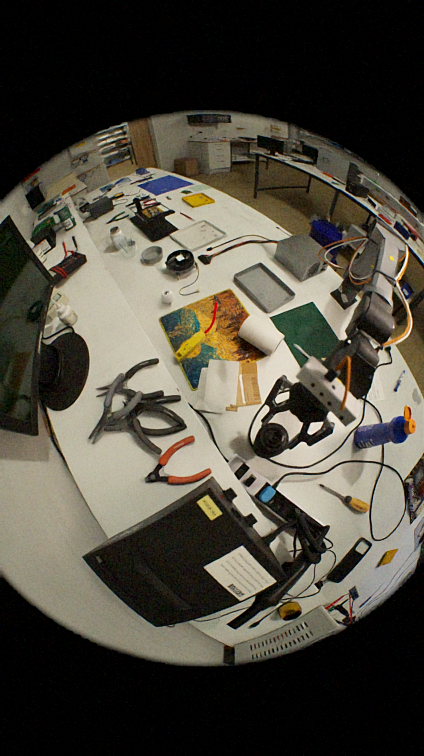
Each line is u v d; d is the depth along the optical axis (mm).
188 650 189
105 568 226
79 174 1492
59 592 154
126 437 428
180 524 252
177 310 663
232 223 783
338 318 638
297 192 2108
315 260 604
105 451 422
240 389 585
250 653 169
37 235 578
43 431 440
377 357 221
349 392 238
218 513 254
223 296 669
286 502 475
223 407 579
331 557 444
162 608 209
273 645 179
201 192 862
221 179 2230
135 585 224
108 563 235
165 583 217
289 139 952
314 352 608
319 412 355
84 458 420
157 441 423
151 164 2189
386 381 573
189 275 704
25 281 287
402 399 552
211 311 656
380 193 792
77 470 413
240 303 659
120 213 860
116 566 234
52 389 439
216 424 574
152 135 1360
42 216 794
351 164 668
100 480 407
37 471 340
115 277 728
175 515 256
